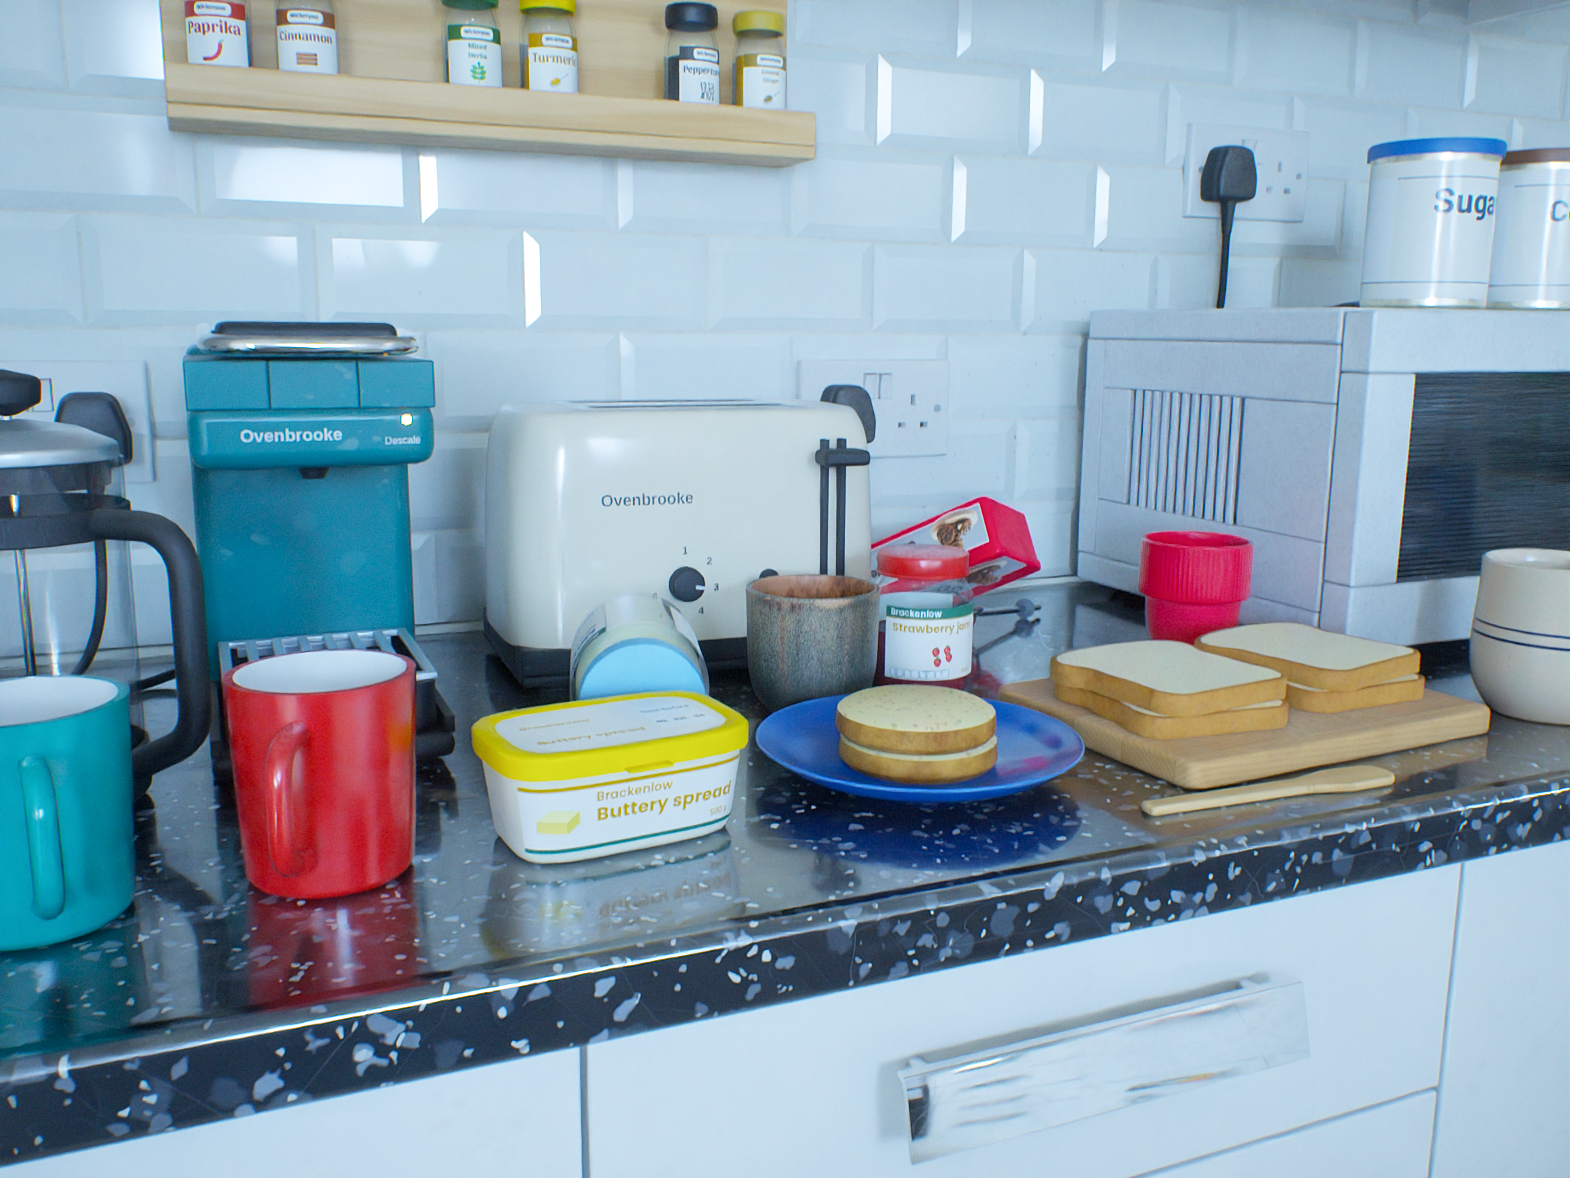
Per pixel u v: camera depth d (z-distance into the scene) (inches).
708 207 43.26
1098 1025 24.96
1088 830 26.00
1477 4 54.28
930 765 27.58
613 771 23.80
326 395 27.80
